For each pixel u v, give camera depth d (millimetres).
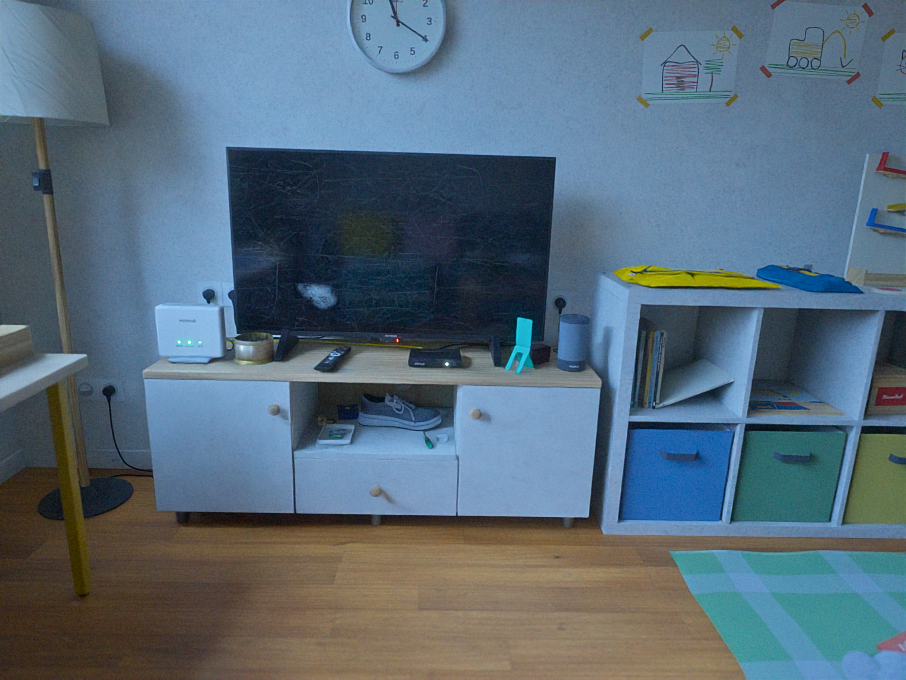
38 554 1704
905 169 1914
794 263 2090
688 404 1907
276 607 1524
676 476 1864
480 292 1902
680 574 1703
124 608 1504
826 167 2014
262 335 1892
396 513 1844
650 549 1816
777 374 2187
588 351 2130
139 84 1904
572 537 1865
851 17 1902
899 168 1913
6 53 1522
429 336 1934
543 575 1680
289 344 1927
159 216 2003
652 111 1958
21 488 2052
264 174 1801
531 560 1745
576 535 1876
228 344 2009
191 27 1868
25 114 1558
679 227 2051
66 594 1547
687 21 1895
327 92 1922
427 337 1934
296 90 1919
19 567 1646
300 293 1890
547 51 1907
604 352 1929
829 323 1956
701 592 1624
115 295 2064
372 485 1819
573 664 1372
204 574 1641
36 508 1934
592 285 2093
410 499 1833
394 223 1844
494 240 1864
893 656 1143
